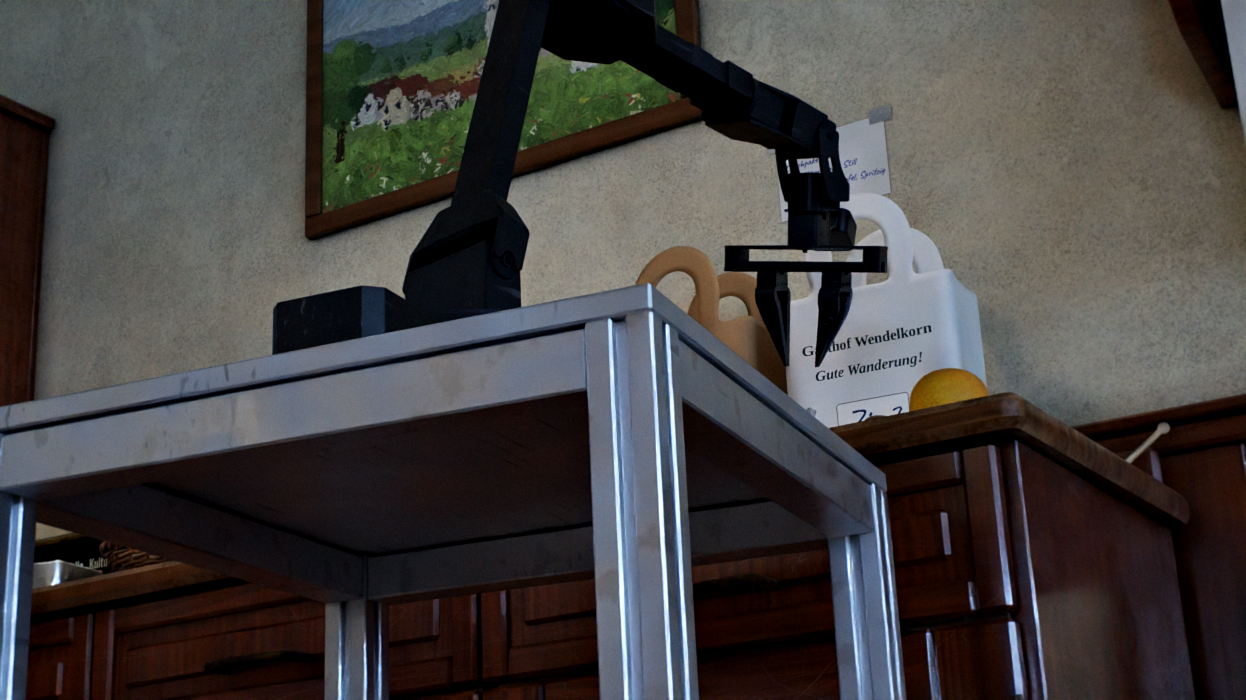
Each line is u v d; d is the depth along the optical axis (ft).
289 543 4.601
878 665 4.262
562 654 5.356
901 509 4.900
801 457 3.868
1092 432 6.266
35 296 9.790
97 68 10.049
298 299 3.661
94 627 6.510
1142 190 6.524
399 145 8.570
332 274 8.659
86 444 3.574
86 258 9.693
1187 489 6.111
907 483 4.883
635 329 3.134
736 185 7.504
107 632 6.435
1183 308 6.333
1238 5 5.822
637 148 7.837
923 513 4.852
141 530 4.052
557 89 8.117
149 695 6.280
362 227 8.627
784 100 5.373
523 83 4.504
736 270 5.556
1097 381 6.438
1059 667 4.731
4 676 3.587
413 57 8.665
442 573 4.821
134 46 9.918
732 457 3.628
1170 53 6.597
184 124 9.527
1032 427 4.783
